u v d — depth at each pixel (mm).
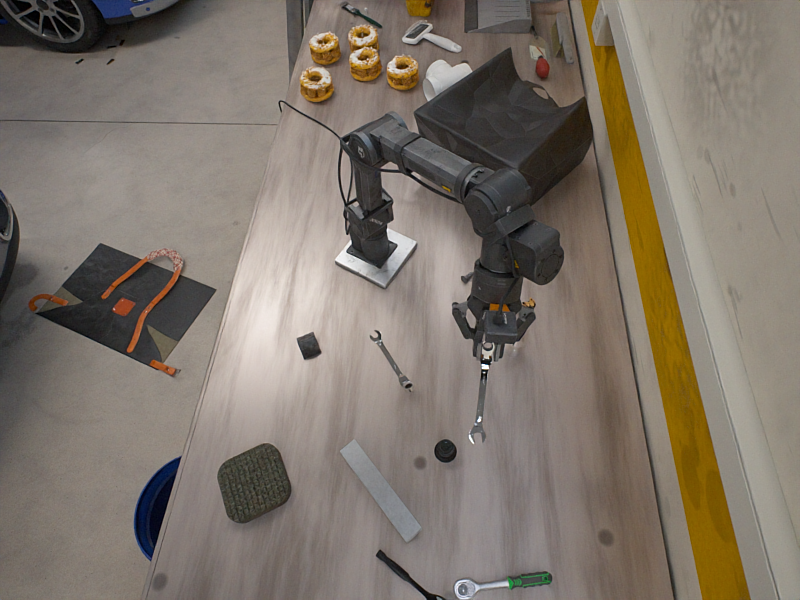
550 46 1645
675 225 825
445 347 1100
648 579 861
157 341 2106
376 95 1549
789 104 619
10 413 1968
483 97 1276
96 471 1840
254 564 895
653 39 1041
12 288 2276
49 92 3004
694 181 848
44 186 2601
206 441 1012
